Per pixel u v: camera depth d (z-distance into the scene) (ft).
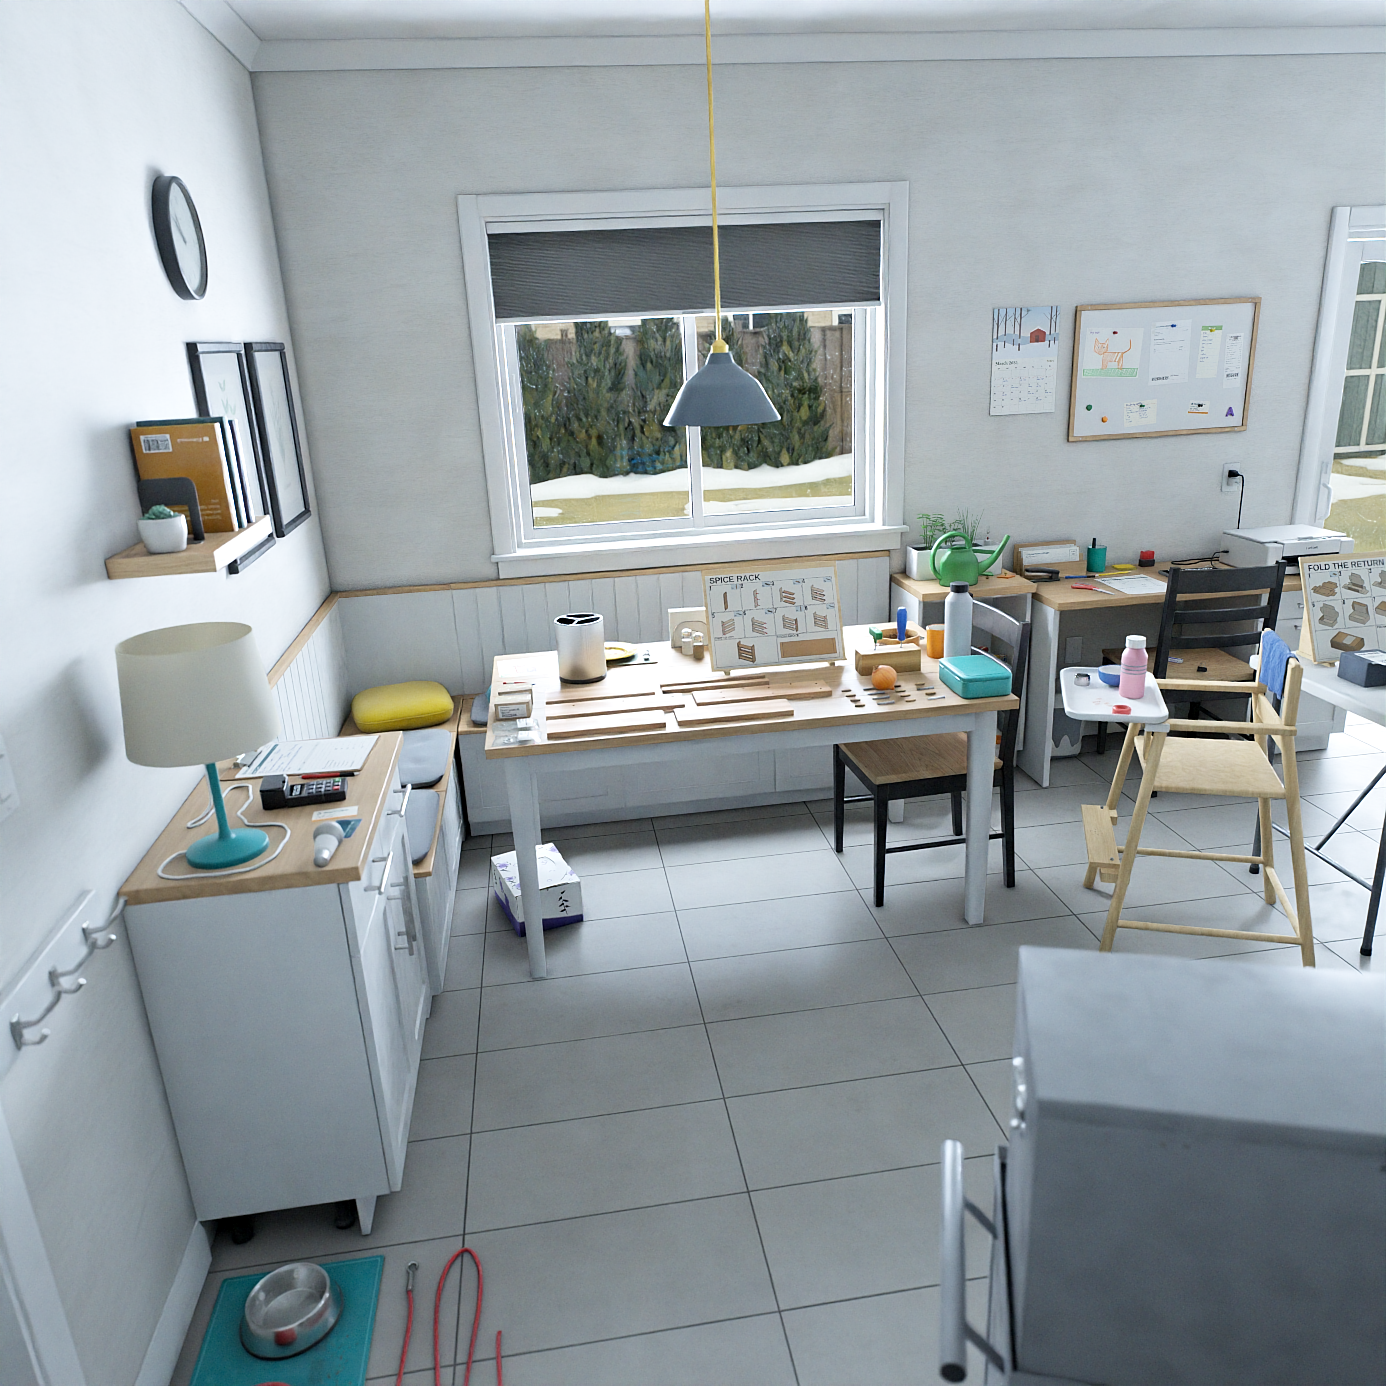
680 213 12.658
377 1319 6.753
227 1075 6.853
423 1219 7.510
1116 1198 3.285
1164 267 13.694
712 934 10.895
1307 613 10.534
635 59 12.060
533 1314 6.735
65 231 6.492
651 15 11.125
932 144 12.830
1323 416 14.648
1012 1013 9.427
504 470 13.275
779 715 9.776
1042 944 10.444
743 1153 7.970
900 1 11.059
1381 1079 3.237
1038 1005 3.663
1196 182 13.424
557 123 12.173
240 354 9.914
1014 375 13.829
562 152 12.272
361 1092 7.036
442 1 10.347
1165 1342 3.416
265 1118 6.991
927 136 12.794
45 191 6.265
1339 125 13.466
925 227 13.112
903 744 11.602
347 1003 6.820
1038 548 14.417
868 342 13.793
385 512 13.215
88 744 6.171
